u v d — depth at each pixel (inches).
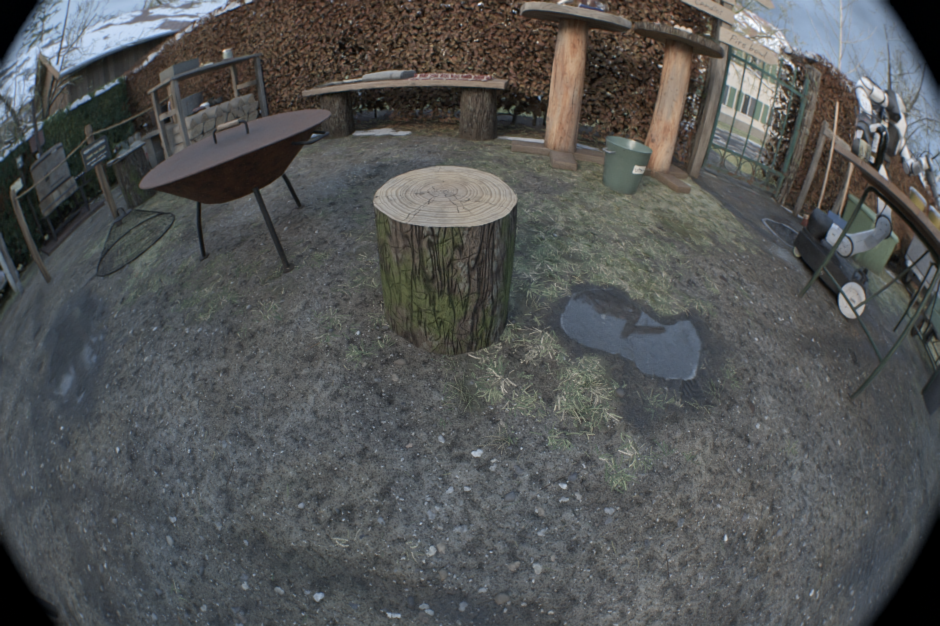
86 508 11.56
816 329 33.54
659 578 15.14
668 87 58.39
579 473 22.56
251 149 27.30
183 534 15.15
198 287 37.97
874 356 27.04
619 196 61.67
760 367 29.09
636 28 51.77
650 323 34.77
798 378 27.06
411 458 23.58
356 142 87.04
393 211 24.59
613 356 31.27
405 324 31.14
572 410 26.87
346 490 21.18
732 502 18.36
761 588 11.04
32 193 45.19
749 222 61.51
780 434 22.11
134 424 21.21
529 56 84.74
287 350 30.84
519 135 93.53
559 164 70.30
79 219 69.89
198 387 26.24
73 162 69.28
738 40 46.35
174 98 46.69
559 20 55.85
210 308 34.89
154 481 17.68
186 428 22.62
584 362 30.76
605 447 24.09
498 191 27.70
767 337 32.71
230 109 67.52
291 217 52.12
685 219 56.20
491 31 76.24
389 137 89.69
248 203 58.15
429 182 28.94
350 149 81.60
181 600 10.47
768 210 72.47
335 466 22.54
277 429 24.31
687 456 22.56
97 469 15.60
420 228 23.11
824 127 48.78
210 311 34.49
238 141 31.81
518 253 44.14
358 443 24.22
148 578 10.39
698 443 23.32
